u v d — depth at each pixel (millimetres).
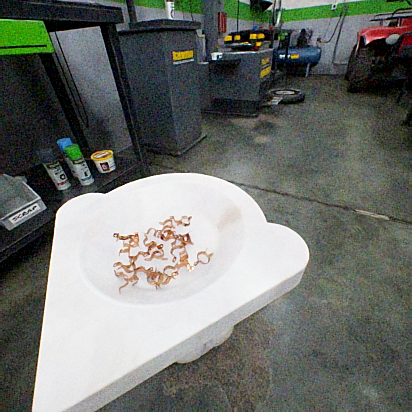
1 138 1155
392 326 663
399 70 2897
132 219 610
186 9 2232
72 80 1405
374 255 876
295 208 1142
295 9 4537
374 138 1829
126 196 623
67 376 282
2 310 769
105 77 1607
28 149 1278
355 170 1423
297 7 4506
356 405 527
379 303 721
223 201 594
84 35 1406
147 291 429
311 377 574
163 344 306
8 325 726
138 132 1176
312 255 892
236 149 1796
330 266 846
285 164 1540
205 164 1605
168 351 308
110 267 475
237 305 346
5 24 595
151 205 646
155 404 547
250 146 1831
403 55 2568
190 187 657
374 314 694
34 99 1245
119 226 578
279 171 1465
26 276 882
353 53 3819
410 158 1515
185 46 1491
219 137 2039
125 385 300
